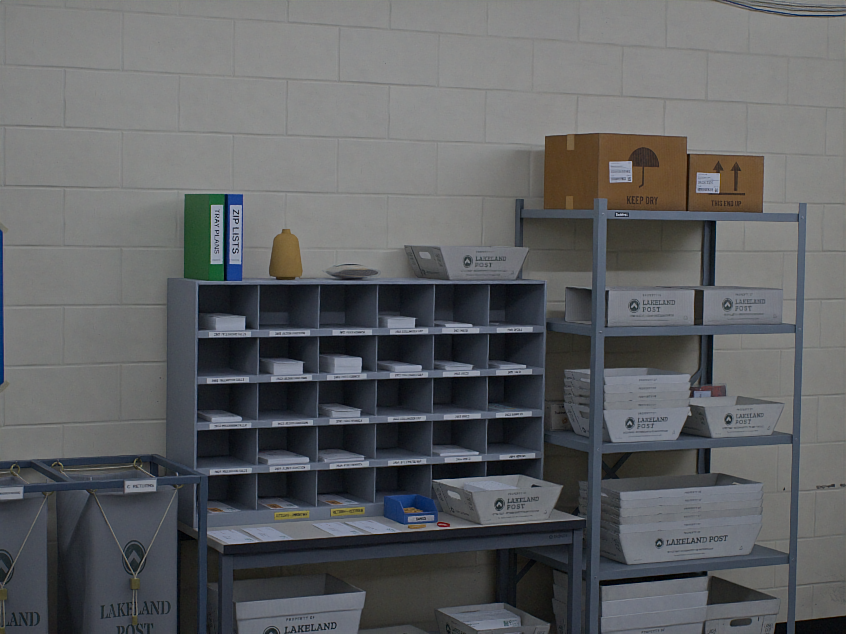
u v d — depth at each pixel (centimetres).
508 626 643.1
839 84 741.8
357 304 635.4
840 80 741.9
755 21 721.2
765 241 729.7
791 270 736.4
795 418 664.1
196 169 620.2
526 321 660.1
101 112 604.2
